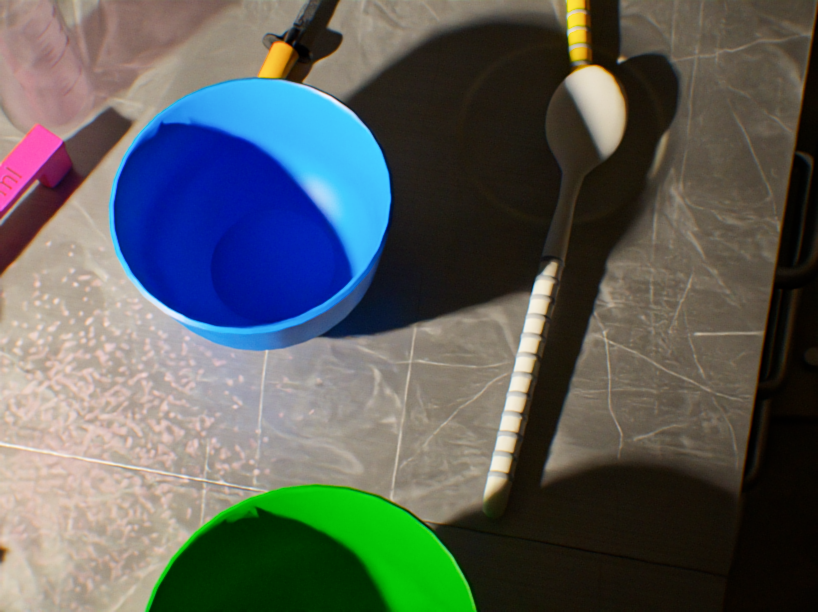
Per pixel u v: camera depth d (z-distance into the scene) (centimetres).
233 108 76.5
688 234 78.5
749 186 79.2
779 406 168.8
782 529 165.9
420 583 70.7
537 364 75.9
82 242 80.4
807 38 81.5
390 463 75.8
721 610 72.7
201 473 76.2
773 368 98.0
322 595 72.7
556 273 77.0
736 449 75.0
